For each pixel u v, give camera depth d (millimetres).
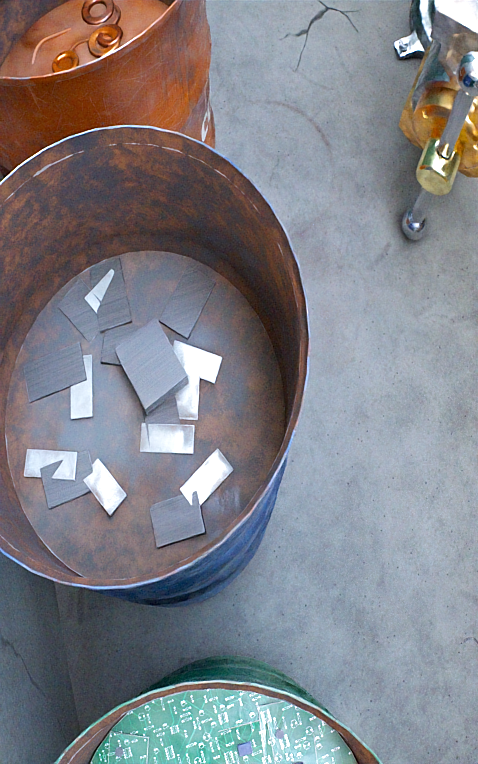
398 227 1314
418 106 1064
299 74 1402
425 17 1379
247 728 729
